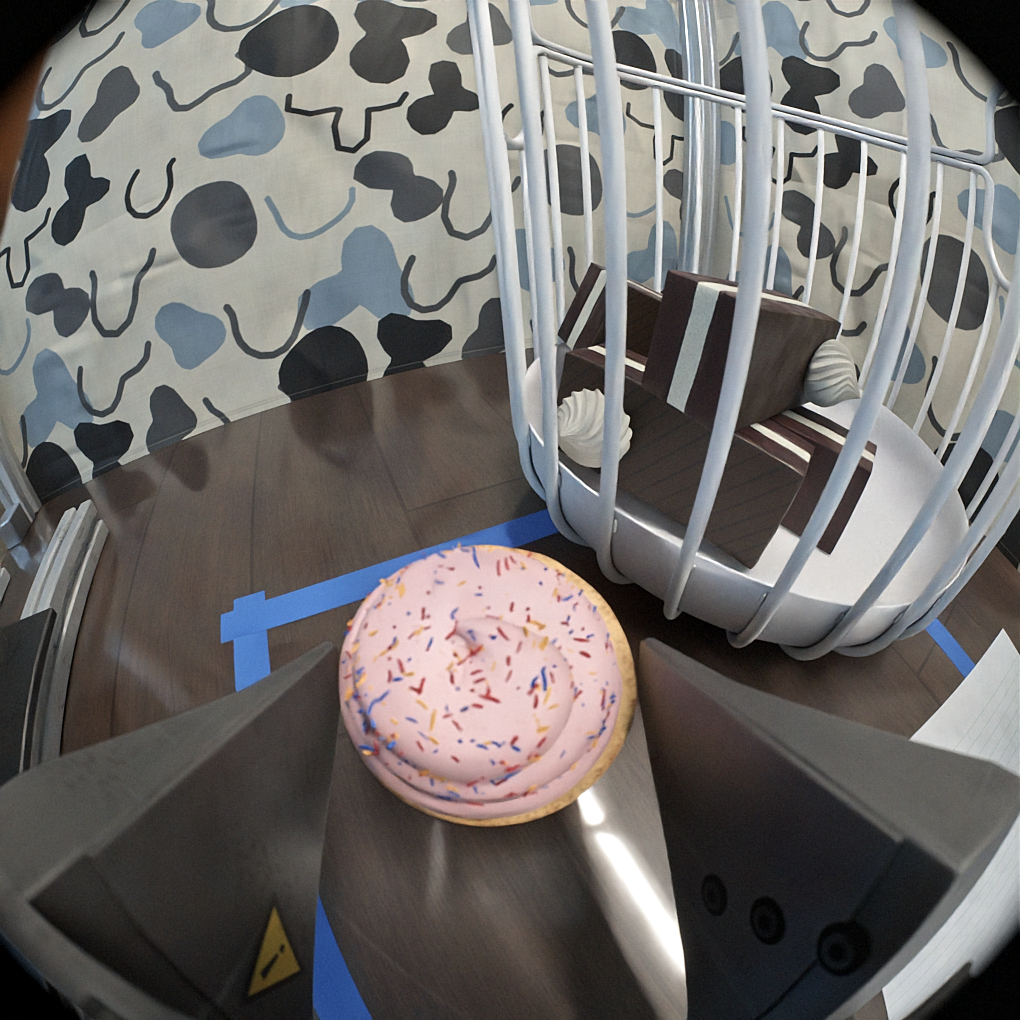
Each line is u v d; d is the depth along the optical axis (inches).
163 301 9.27
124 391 10.09
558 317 9.95
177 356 10.55
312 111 7.71
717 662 6.00
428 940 3.19
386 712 2.31
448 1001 2.53
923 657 5.26
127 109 4.39
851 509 6.41
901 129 4.63
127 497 9.81
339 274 11.61
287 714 2.31
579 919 3.39
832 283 10.68
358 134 8.84
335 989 2.46
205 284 9.72
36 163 3.30
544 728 2.30
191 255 8.92
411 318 13.58
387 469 10.07
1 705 3.03
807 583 6.71
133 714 5.00
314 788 2.48
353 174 9.69
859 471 6.01
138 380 10.20
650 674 3.14
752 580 4.44
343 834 4.20
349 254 11.34
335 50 6.43
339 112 8.09
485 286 13.89
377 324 13.21
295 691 2.47
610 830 4.27
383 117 8.74
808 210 10.02
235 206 8.68
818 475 6.75
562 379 8.01
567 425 7.16
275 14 4.51
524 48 2.47
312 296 11.66
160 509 9.27
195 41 3.91
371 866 3.91
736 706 2.02
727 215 13.46
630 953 2.94
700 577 4.91
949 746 3.74
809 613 4.31
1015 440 5.75
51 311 6.93
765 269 13.14
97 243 6.78
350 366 13.69
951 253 5.73
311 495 9.42
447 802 2.51
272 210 9.34
